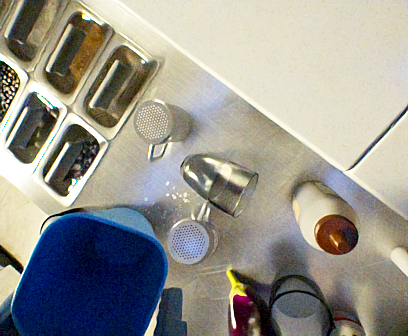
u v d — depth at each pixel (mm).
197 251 394
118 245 223
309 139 240
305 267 466
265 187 467
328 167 440
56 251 151
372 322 450
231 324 423
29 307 132
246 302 435
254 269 487
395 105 222
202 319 521
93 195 547
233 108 465
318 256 459
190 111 483
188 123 466
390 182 229
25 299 130
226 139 473
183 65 477
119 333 144
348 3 222
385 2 216
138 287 180
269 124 454
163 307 134
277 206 465
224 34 247
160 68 487
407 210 229
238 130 467
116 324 151
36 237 1724
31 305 134
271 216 470
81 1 508
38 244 125
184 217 507
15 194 1726
